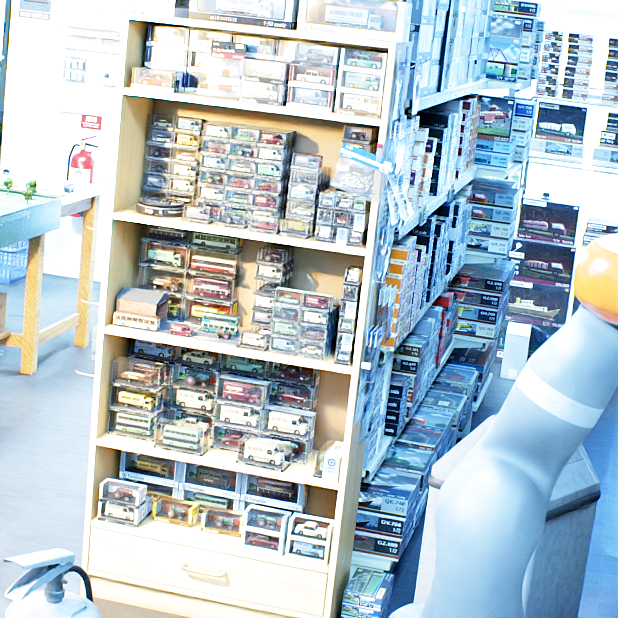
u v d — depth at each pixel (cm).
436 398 563.7
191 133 425.7
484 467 213.1
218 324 423.5
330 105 393.1
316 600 420.3
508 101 611.6
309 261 429.9
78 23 848.9
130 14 400.2
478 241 625.7
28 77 877.6
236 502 440.1
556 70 768.6
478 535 206.8
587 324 209.4
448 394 571.4
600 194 818.7
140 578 432.6
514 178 809.2
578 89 767.9
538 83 772.5
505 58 607.6
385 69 388.3
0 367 679.0
